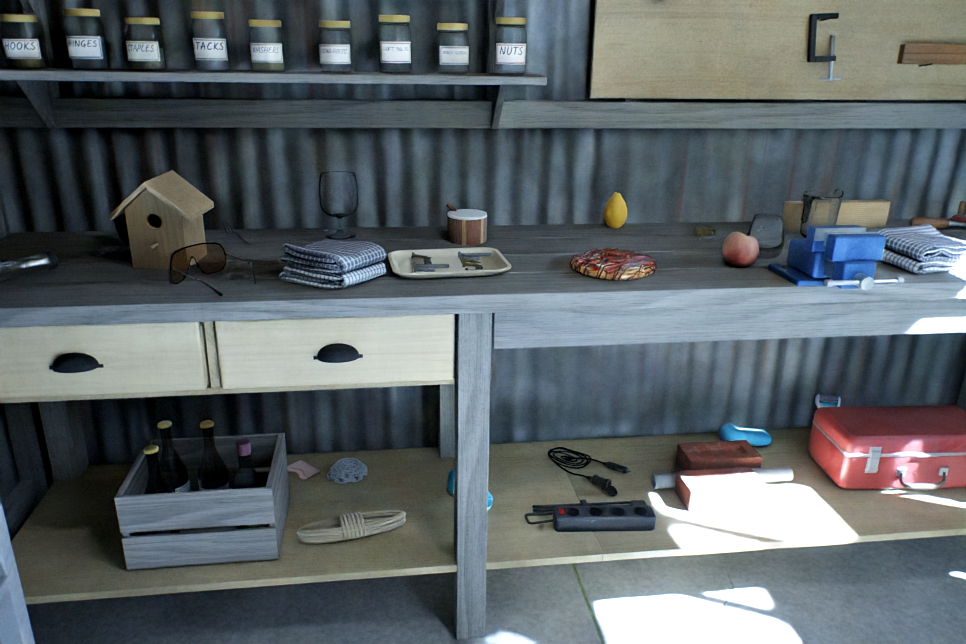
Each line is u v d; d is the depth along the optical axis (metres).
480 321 1.571
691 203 2.209
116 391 1.515
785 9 1.978
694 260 1.788
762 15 1.976
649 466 2.209
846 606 1.987
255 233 1.963
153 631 1.866
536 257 1.791
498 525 1.931
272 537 1.761
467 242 1.884
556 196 2.141
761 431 2.327
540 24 1.981
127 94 1.911
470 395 1.627
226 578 1.728
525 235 1.989
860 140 2.195
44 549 1.815
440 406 2.175
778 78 2.039
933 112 2.155
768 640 1.870
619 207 2.032
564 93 2.050
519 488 2.091
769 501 2.051
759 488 2.003
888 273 1.712
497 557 1.812
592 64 1.963
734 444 2.212
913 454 2.057
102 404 2.174
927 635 1.895
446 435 2.210
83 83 1.883
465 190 2.098
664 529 1.926
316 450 2.315
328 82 1.760
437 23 1.938
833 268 1.546
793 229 2.086
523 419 2.384
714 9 1.954
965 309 1.715
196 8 1.852
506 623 1.909
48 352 1.469
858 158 2.214
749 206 2.223
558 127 2.030
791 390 2.464
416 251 1.765
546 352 2.304
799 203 2.064
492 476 2.146
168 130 1.949
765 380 2.446
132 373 1.506
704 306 1.626
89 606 1.943
